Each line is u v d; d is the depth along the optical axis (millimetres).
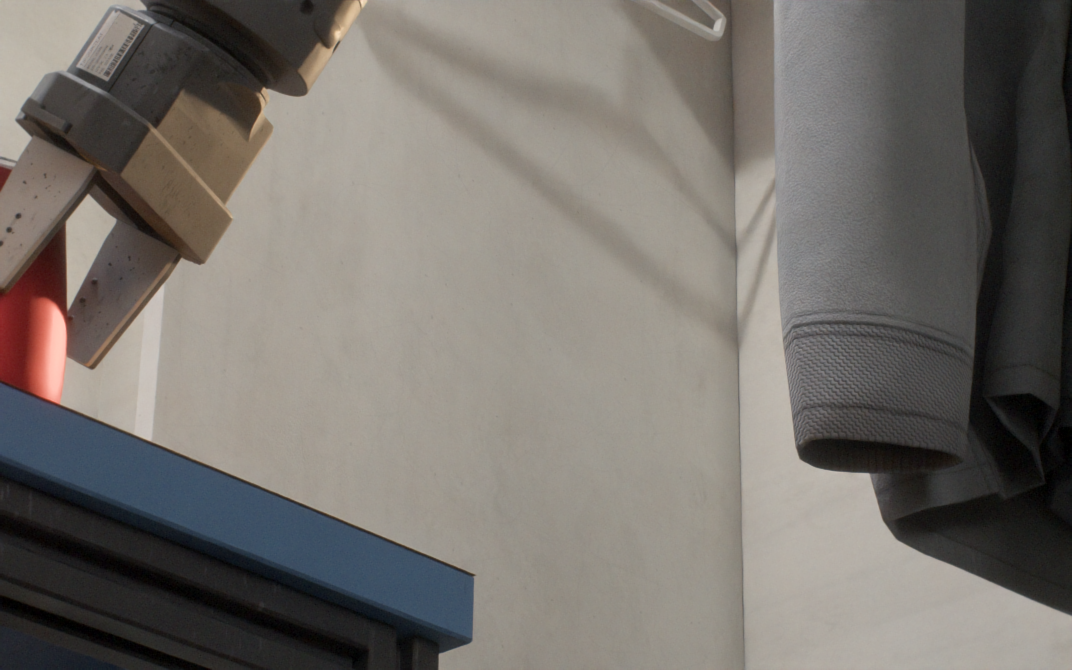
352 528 1213
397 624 1228
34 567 1096
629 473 2121
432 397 1990
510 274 2094
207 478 1161
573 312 2133
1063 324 1593
